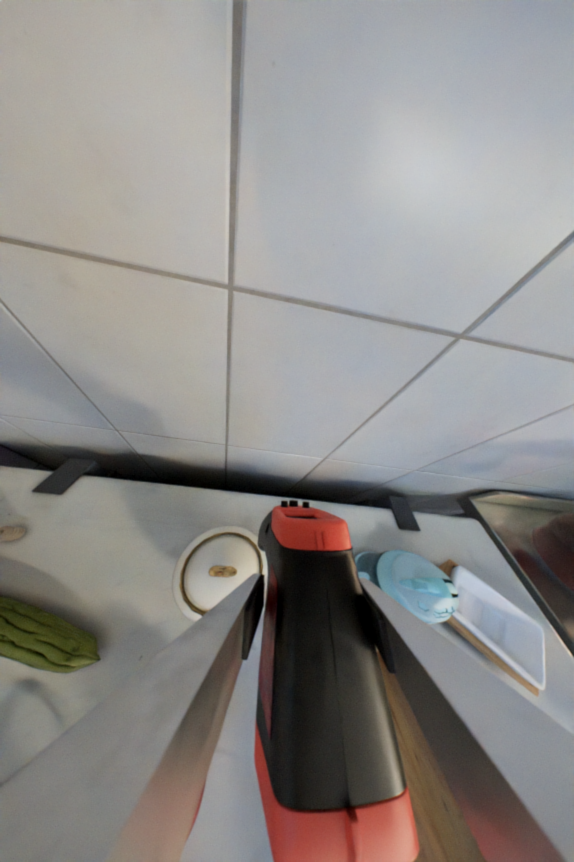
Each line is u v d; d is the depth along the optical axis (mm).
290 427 303
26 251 137
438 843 163
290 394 241
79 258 139
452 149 92
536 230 112
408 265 129
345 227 116
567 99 81
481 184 100
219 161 100
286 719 52
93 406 293
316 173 101
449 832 168
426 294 142
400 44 74
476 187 101
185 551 236
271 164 99
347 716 53
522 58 75
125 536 295
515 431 272
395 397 233
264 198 109
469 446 313
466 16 70
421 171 98
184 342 189
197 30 75
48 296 162
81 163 103
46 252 137
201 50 78
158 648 221
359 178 101
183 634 52
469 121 86
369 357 189
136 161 102
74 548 274
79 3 72
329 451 361
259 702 65
